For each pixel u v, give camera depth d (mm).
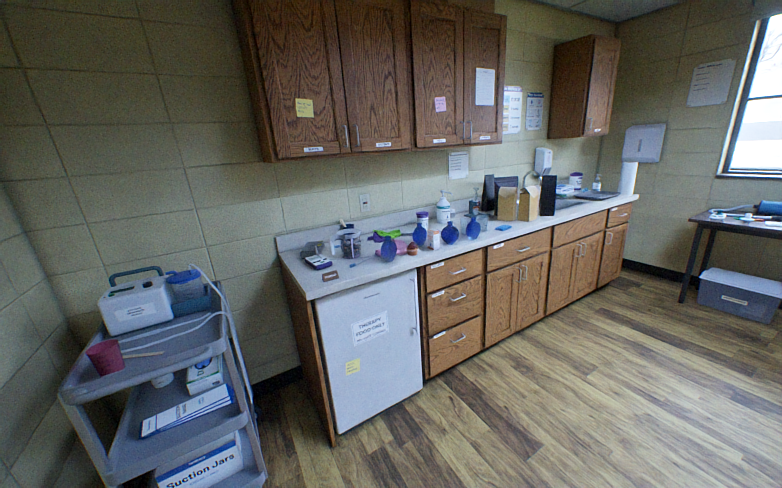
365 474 1414
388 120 1593
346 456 1502
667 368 1911
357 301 1435
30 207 1215
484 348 2190
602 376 1883
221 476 1263
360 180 1930
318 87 1376
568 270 2384
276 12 1227
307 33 1302
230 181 1556
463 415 1682
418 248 1670
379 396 1655
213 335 1118
